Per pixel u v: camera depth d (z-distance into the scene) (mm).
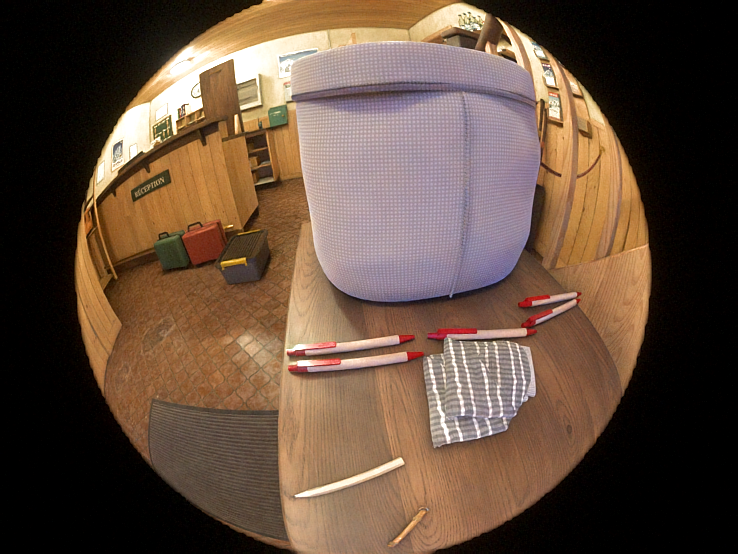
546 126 1005
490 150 200
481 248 257
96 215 1208
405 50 139
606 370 162
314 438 181
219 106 1704
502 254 272
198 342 1065
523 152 205
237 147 1822
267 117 2956
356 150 206
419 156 200
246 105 2690
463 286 293
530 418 163
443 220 234
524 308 281
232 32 1281
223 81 1513
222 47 1669
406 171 209
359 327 289
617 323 189
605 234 216
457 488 127
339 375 237
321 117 204
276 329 1135
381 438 179
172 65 1163
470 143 193
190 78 2122
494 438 159
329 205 245
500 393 175
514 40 198
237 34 1432
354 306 319
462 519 95
